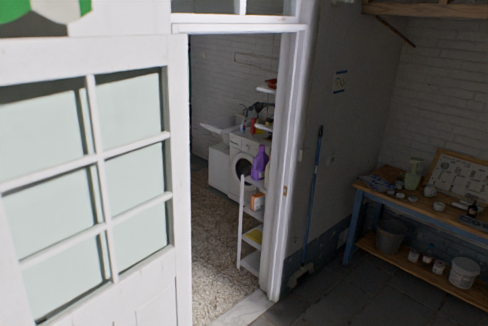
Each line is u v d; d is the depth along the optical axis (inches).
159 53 52.31
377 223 129.04
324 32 84.49
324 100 94.25
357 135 115.37
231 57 177.37
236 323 104.17
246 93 176.37
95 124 47.40
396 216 135.59
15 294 44.77
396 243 124.36
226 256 132.16
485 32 101.45
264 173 111.54
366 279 123.66
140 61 50.05
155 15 52.97
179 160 62.21
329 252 130.21
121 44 46.93
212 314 106.89
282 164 93.85
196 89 204.51
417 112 120.35
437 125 116.85
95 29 47.58
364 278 124.09
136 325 66.05
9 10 35.05
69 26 45.24
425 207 103.91
